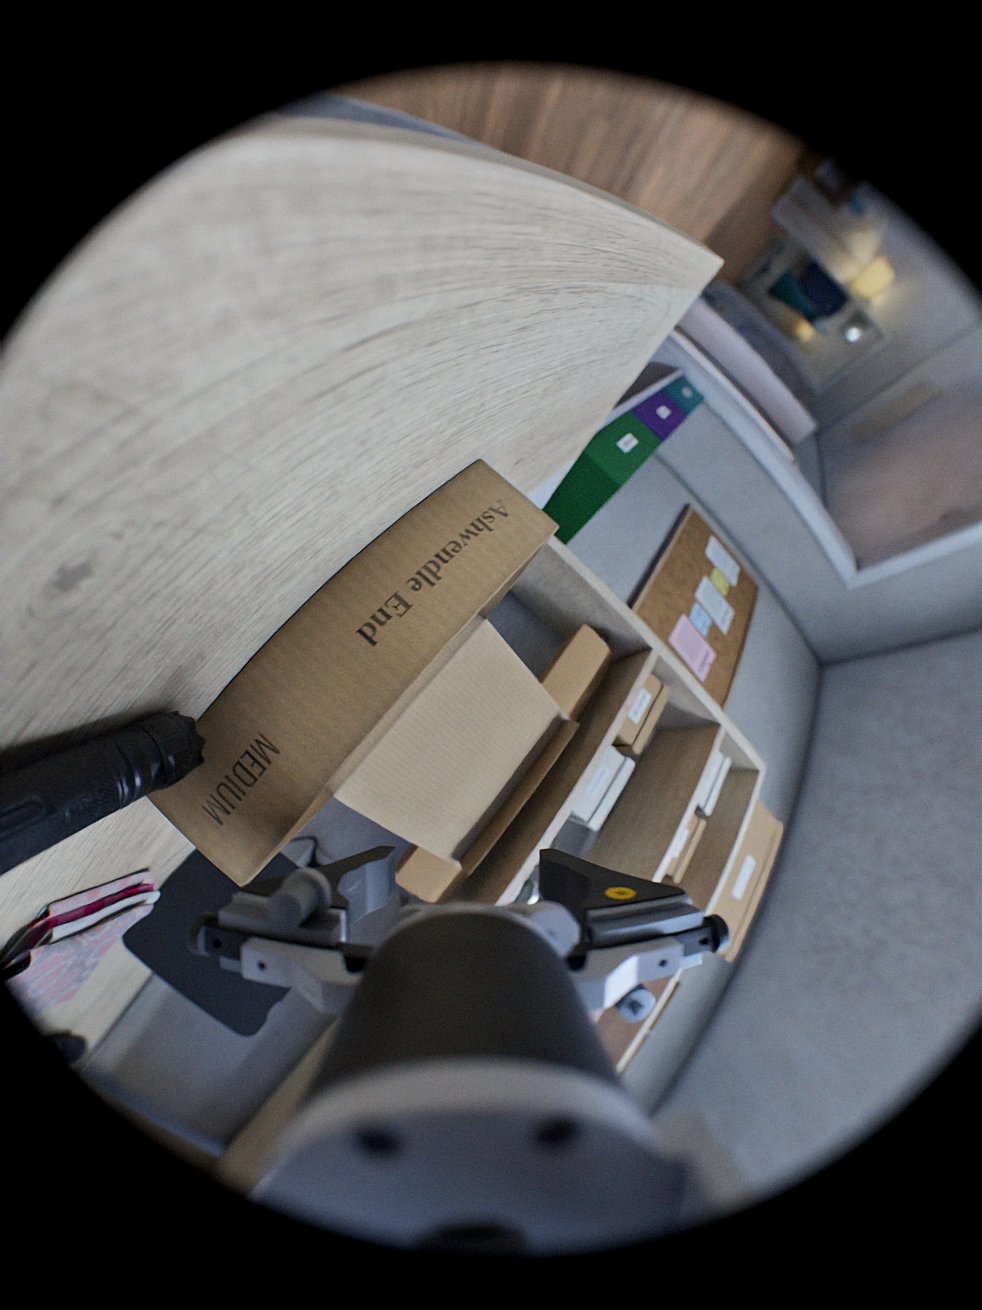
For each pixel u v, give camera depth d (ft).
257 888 0.285
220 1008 0.574
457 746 1.346
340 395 0.259
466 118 1.157
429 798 1.293
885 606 3.488
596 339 0.575
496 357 0.399
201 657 0.351
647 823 2.269
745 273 10.085
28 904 0.206
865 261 5.173
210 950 0.213
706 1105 1.875
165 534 0.204
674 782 2.353
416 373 0.314
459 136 0.531
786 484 3.442
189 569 0.252
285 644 0.488
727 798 2.538
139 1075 0.976
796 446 8.325
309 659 0.497
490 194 0.164
